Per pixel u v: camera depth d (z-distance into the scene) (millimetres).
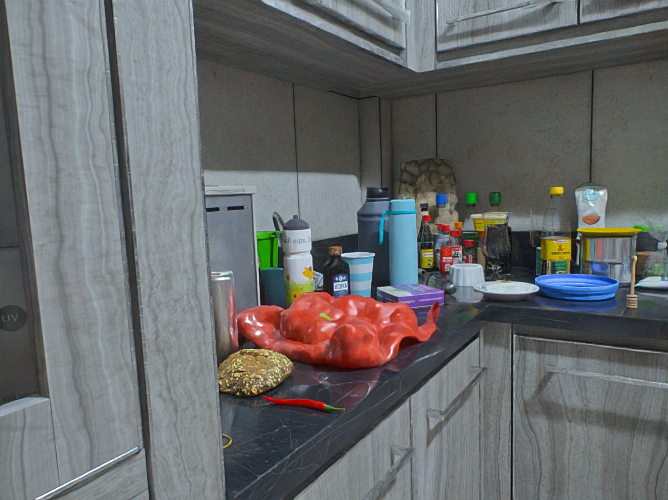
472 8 1338
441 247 1592
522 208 1664
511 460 1177
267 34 1049
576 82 1532
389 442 753
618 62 1418
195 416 414
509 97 1643
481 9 1326
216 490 437
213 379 430
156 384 380
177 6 385
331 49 1177
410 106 1835
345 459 643
